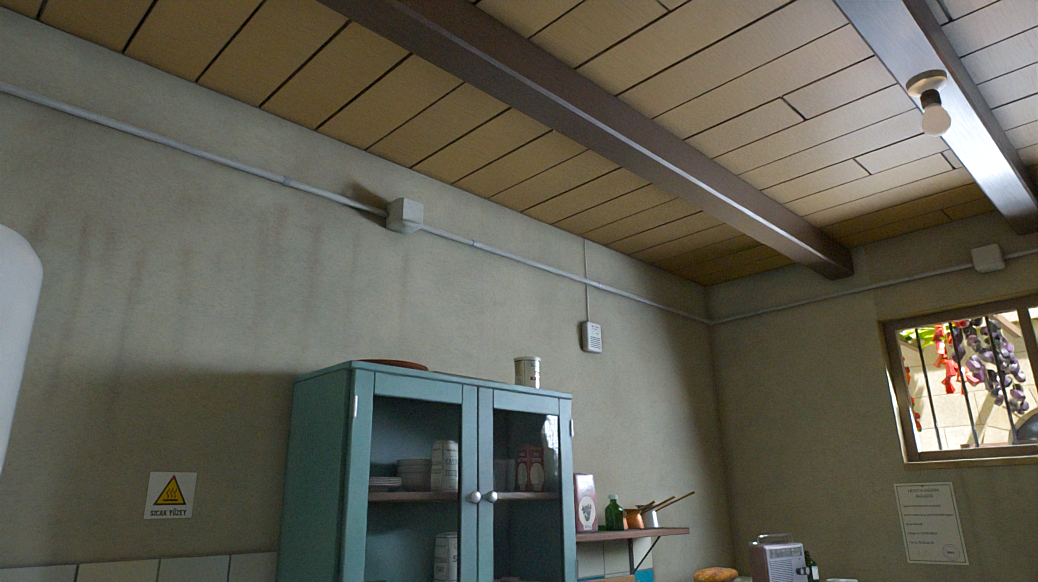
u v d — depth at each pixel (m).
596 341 2.704
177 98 1.738
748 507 3.132
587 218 2.664
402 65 1.724
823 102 1.922
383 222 2.121
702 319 3.385
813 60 1.739
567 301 2.687
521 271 2.532
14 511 1.311
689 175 2.070
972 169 2.052
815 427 2.990
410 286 2.138
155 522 1.478
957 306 2.708
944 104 1.711
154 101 1.693
